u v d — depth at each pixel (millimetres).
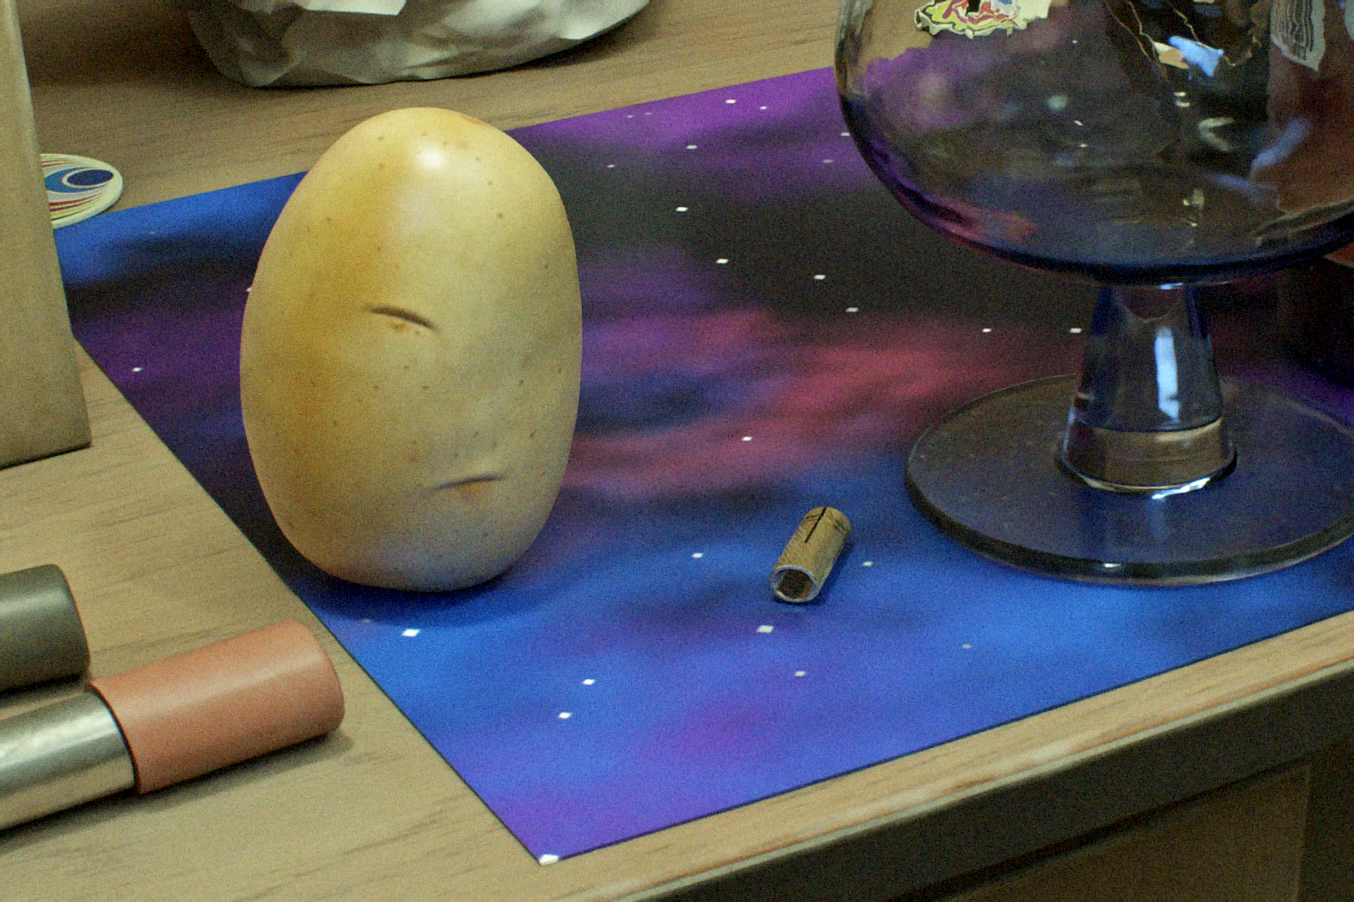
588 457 599
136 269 715
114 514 584
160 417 628
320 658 484
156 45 906
